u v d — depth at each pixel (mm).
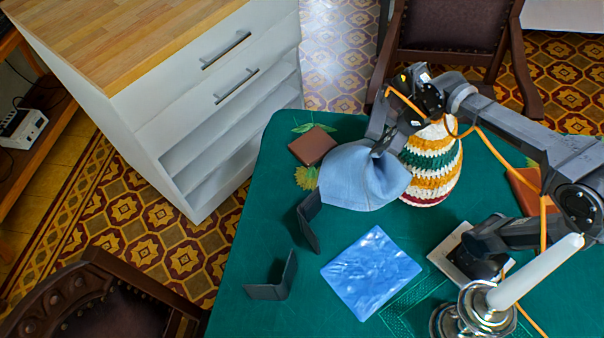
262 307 835
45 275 1719
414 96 708
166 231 1792
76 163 2060
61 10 1213
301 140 1056
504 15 1338
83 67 1049
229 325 819
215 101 1316
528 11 2090
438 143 820
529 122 540
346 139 1068
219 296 854
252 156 1822
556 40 2284
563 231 525
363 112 2095
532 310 788
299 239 915
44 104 2045
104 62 1054
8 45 1619
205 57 1224
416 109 692
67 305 709
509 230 644
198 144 1495
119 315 815
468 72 2198
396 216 928
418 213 928
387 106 774
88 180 1991
